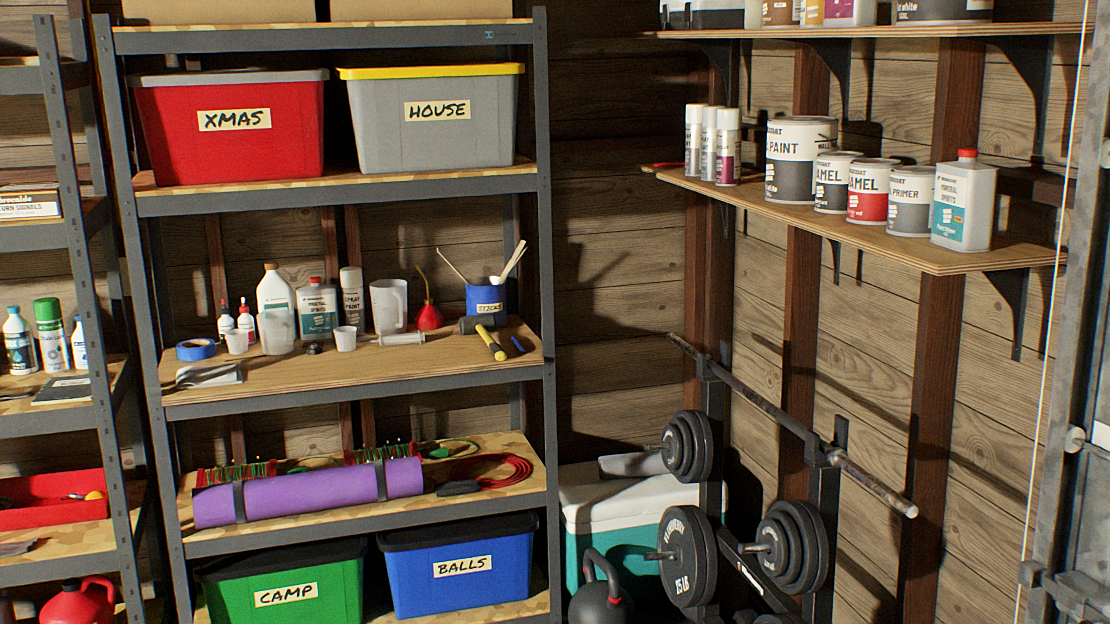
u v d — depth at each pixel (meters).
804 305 2.823
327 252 3.010
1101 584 1.725
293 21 2.452
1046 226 1.962
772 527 2.149
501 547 2.964
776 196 2.387
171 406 2.549
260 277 3.063
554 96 3.165
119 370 2.748
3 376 2.722
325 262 3.044
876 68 2.459
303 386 2.605
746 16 2.627
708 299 3.361
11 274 2.872
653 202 3.348
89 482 2.922
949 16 1.757
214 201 2.450
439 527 2.959
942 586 2.401
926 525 2.360
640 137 3.186
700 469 2.637
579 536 3.047
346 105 2.776
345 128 2.932
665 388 3.541
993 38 1.754
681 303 3.472
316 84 2.496
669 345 3.501
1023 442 2.083
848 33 1.924
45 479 2.894
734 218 3.303
